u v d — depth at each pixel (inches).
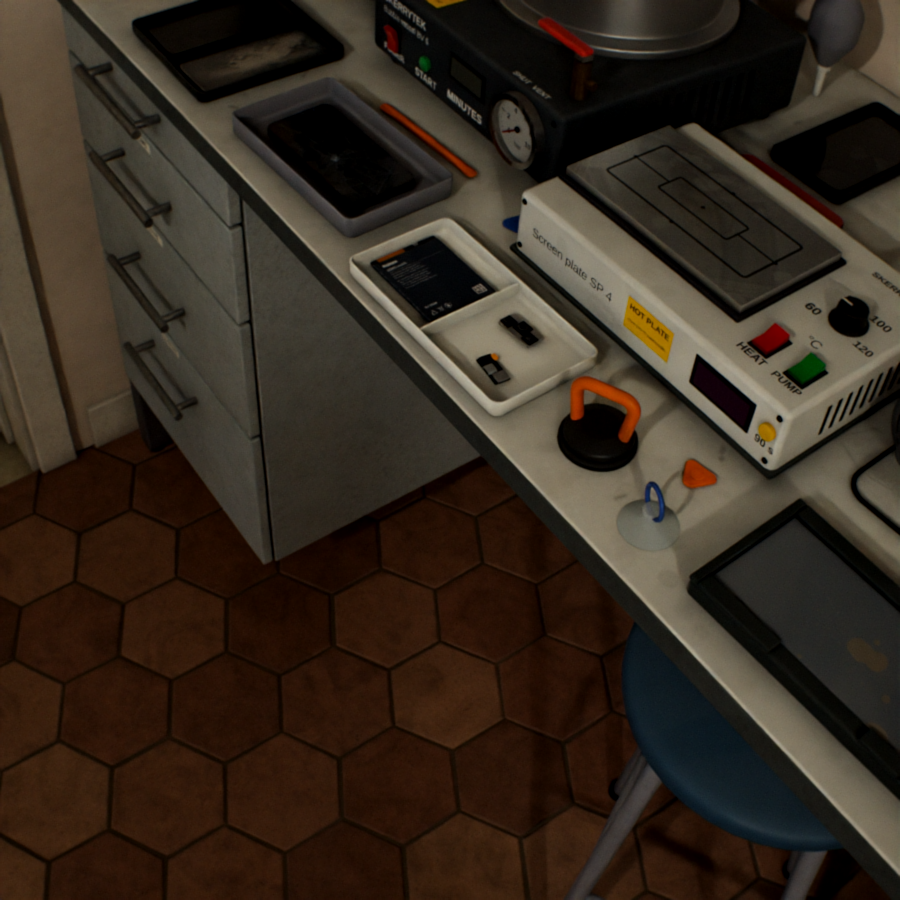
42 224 65.95
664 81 41.91
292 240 41.39
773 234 37.28
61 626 70.48
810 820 40.05
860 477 35.41
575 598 74.21
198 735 66.59
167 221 55.02
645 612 32.19
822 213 43.06
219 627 71.24
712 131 45.27
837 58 47.04
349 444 63.25
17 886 59.99
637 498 34.37
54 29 58.53
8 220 63.61
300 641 71.02
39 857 61.26
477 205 42.55
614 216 37.80
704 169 39.27
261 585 73.39
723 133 46.61
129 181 57.46
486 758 66.87
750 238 37.06
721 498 34.55
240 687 68.75
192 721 67.12
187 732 66.65
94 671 68.70
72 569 73.18
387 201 42.27
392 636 71.65
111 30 49.16
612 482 34.69
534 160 41.66
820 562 32.25
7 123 60.40
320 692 68.90
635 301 36.30
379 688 69.33
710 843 64.22
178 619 71.40
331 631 71.73
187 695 68.17
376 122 44.74
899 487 35.25
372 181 42.31
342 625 71.93
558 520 34.07
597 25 42.58
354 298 39.17
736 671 30.84
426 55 45.23
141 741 66.06
